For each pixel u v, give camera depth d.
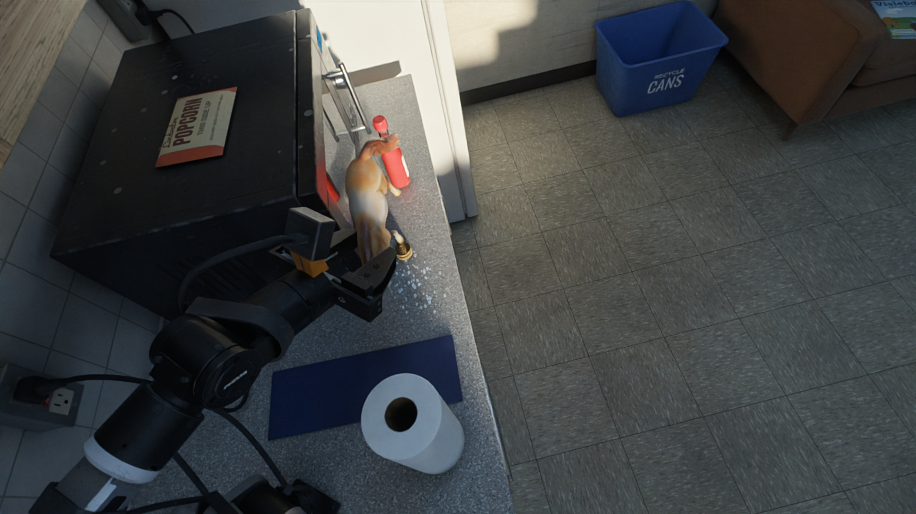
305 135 0.678
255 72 0.780
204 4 1.048
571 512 1.399
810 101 1.825
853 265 1.717
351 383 0.765
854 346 1.560
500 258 1.923
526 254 1.918
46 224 0.684
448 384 0.744
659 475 1.423
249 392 0.783
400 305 0.838
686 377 1.572
